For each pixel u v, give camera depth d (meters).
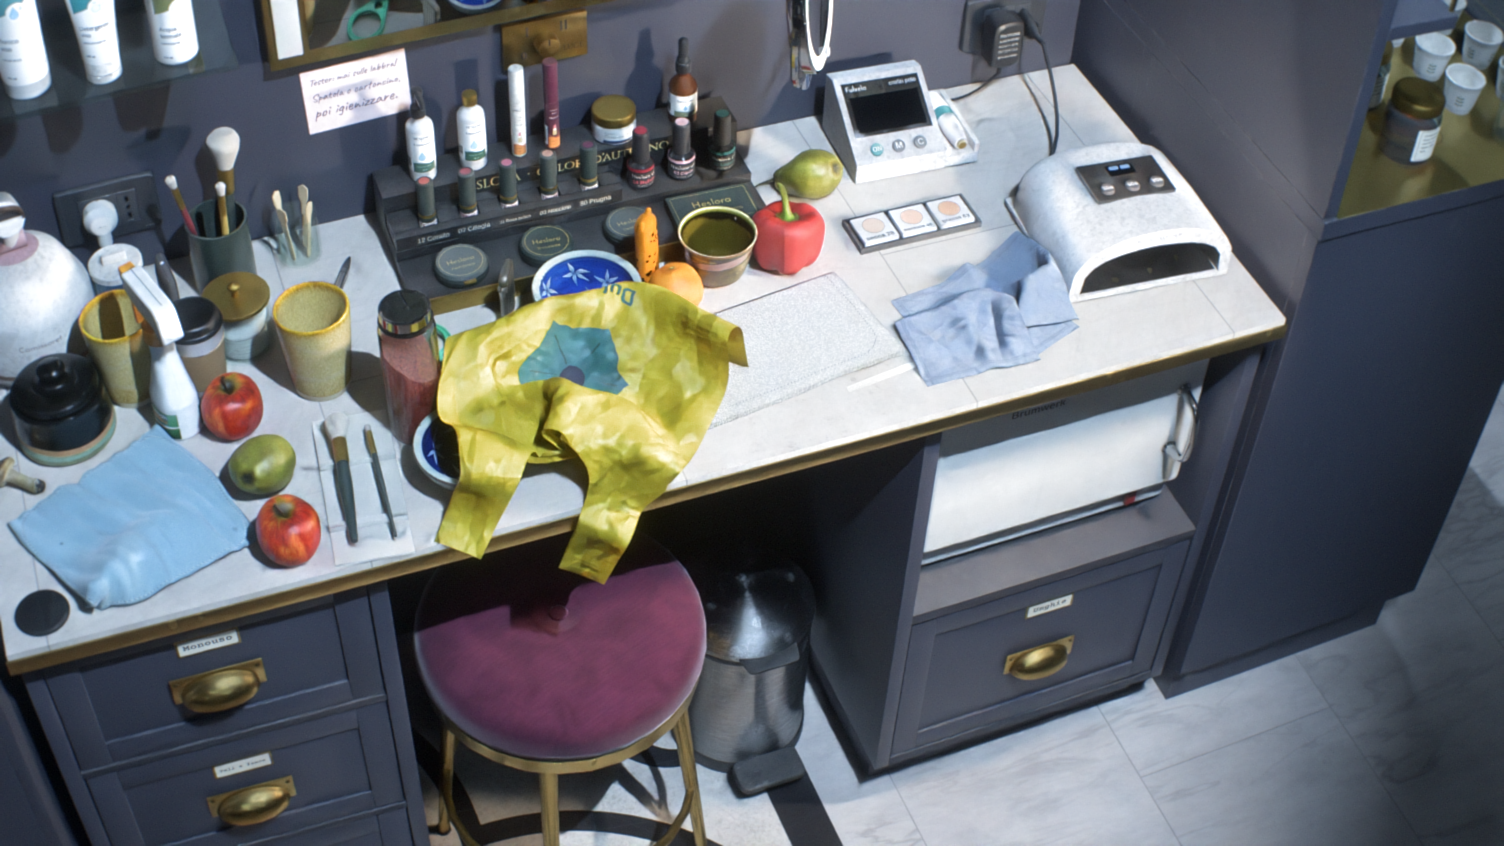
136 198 2.186
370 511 1.924
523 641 2.172
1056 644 2.509
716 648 2.458
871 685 2.487
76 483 1.942
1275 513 2.466
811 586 2.536
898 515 2.244
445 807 2.510
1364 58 1.930
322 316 2.032
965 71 2.450
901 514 2.234
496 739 2.119
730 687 2.505
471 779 2.625
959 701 2.528
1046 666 2.496
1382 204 2.102
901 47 2.383
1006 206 2.293
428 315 1.888
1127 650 2.605
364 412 2.026
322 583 1.874
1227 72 2.190
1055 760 2.671
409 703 2.711
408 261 2.168
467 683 2.136
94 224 2.077
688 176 2.255
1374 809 2.614
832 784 2.637
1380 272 2.188
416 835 2.274
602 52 2.222
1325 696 2.754
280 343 1.986
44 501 1.911
